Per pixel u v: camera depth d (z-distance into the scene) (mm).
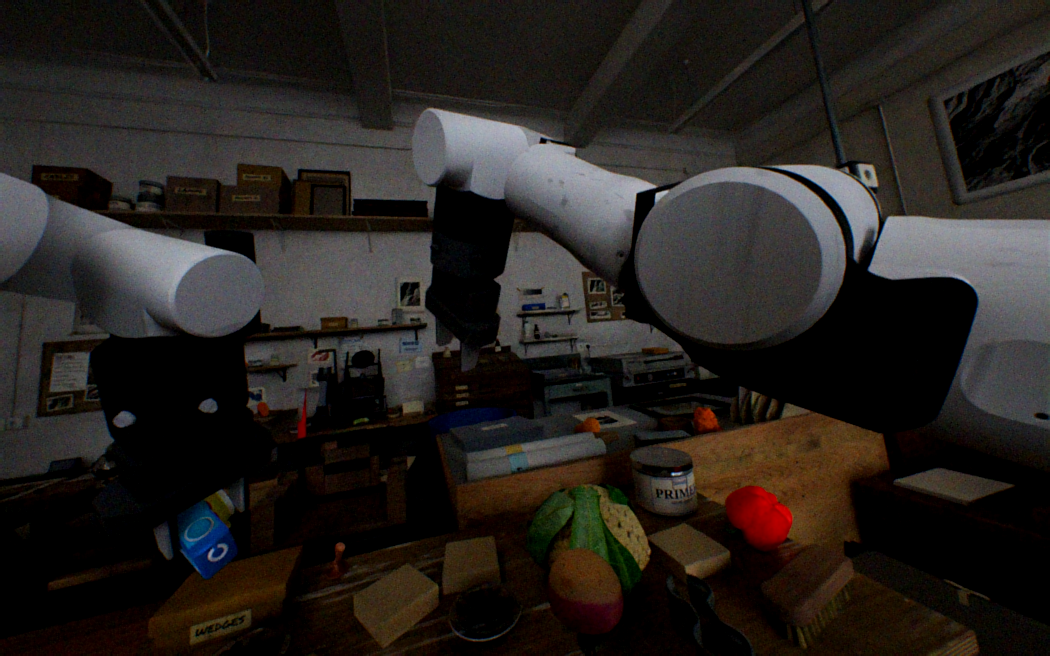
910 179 3232
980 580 819
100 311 236
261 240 3057
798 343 129
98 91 2854
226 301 247
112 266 226
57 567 691
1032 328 99
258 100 3186
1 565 619
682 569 505
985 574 811
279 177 2911
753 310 132
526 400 2921
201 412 268
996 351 104
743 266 131
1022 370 102
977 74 2828
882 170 3418
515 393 2902
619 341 3940
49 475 2285
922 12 2979
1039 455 107
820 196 115
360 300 3218
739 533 610
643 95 3764
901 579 825
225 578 521
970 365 108
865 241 143
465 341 386
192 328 229
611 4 2688
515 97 3625
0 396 2446
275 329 2782
